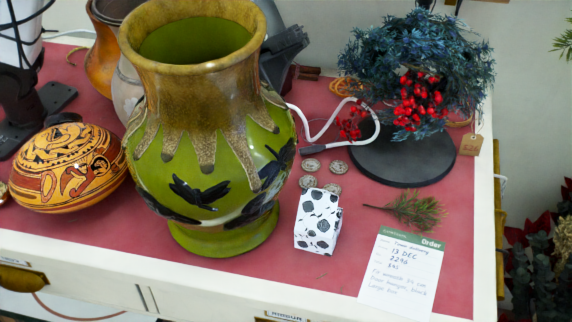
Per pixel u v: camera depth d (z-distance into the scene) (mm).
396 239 807
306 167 907
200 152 640
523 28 972
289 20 1072
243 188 658
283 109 718
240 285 761
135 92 817
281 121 698
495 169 992
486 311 724
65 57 1148
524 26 969
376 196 865
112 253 803
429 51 718
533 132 1121
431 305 732
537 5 938
